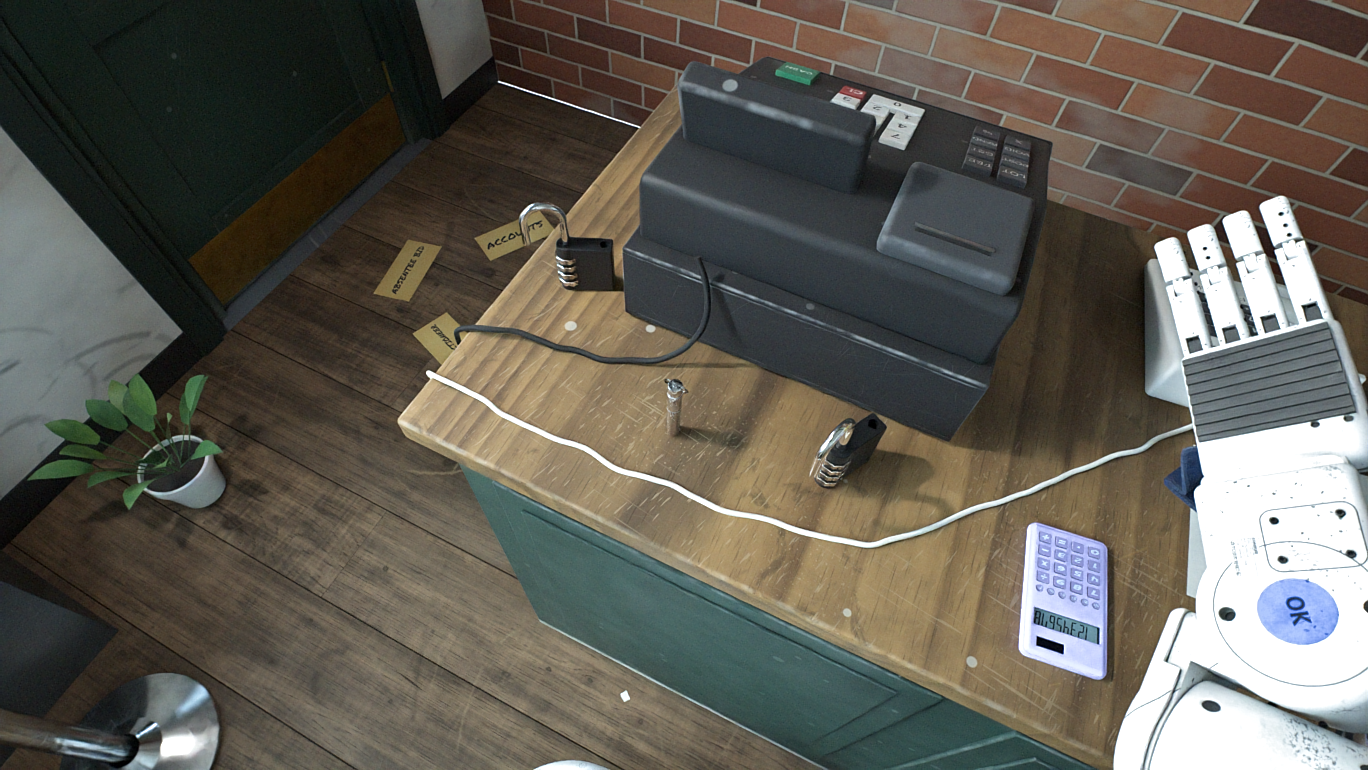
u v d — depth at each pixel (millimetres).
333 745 1330
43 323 1431
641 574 774
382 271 2006
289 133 1892
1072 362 745
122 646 1416
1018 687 560
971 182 605
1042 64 1679
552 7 2185
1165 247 461
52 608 1271
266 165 1865
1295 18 1389
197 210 1718
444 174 2244
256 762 1309
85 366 1548
